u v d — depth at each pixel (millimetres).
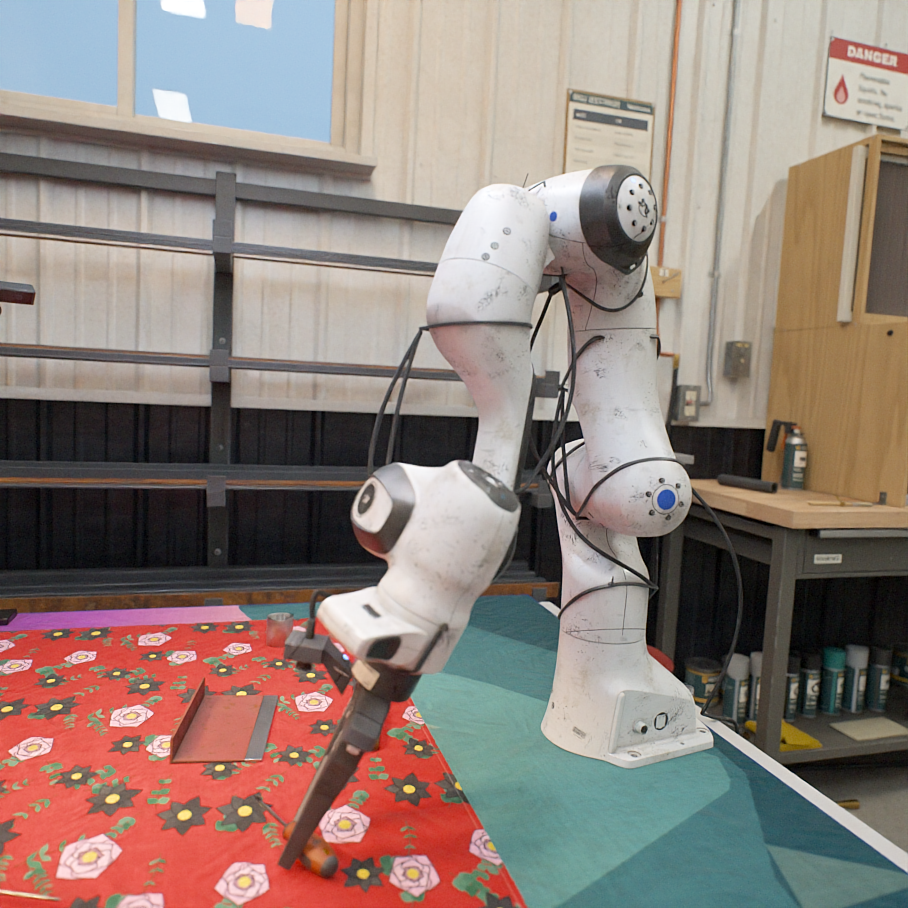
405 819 755
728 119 2328
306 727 945
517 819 766
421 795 801
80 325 1864
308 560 2086
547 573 2317
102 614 1347
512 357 754
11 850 675
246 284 1973
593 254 801
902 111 2510
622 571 913
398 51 2027
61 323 1854
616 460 849
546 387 1845
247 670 1120
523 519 2275
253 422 2013
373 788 810
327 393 2063
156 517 1965
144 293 1885
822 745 2098
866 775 2332
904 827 2050
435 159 2083
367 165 1930
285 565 1983
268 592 1734
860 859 728
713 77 2314
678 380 2363
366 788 809
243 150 1856
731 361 2365
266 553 2058
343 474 1908
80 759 839
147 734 905
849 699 2339
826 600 2629
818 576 1894
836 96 2428
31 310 1832
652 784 850
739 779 871
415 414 2143
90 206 1847
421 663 630
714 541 2193
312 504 2066
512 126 2139
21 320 1828
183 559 1995
